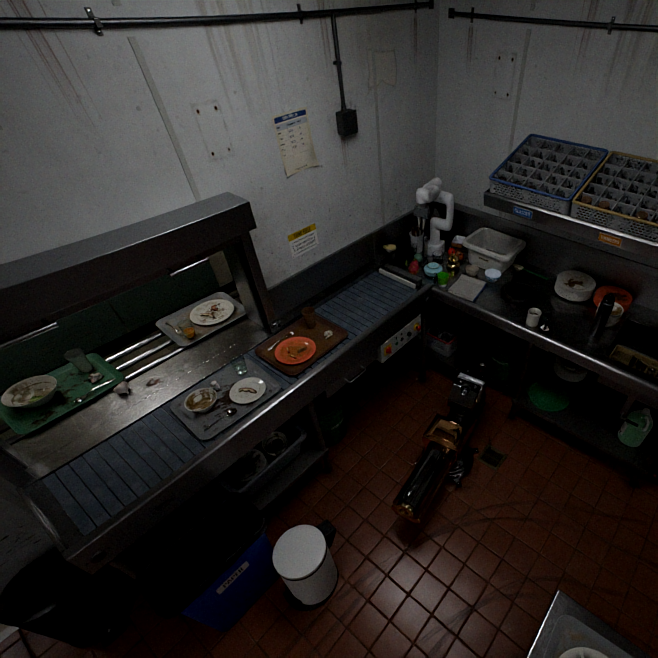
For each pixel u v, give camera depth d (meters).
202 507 2.297
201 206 1.795
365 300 2.668
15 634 2.113
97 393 2.052
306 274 2.518
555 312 2.645
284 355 2.270
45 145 1.384
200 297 3.994
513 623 2.155
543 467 2.827
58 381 2.106
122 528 1.602
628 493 2.700
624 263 2.633
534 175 2.345
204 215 1.733
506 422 3.099
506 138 2.665
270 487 2.391
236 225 1.846
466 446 2.877
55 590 1.804
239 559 1.861
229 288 4.208
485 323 3.571
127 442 1.860
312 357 2.274
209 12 1.581
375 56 2.255
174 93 1.595
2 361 3.013
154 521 1.713
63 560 1.889
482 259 2.935
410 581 2.291
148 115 1.559
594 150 2.333
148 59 1.496
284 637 2.092
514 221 2.969
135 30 1.441
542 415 2.859
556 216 2.184
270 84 1.866
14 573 1.932
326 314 2.556
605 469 2.827
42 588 1.802
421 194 2.600
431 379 3.402
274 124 1.956
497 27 2.350
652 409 2.912
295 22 1.843
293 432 2.535
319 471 2.773
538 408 2.900
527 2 2.204
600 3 2.032
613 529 2.525
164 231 1.625
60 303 1.453
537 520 2.557
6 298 1.340
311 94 2.046
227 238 1.839
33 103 1.329
